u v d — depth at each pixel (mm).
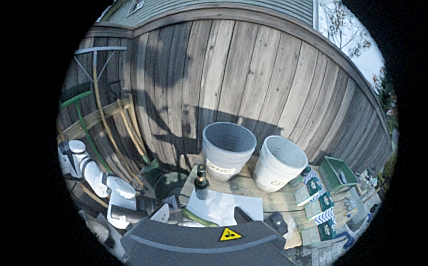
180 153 932
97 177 87
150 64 534
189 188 407
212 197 393
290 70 453
